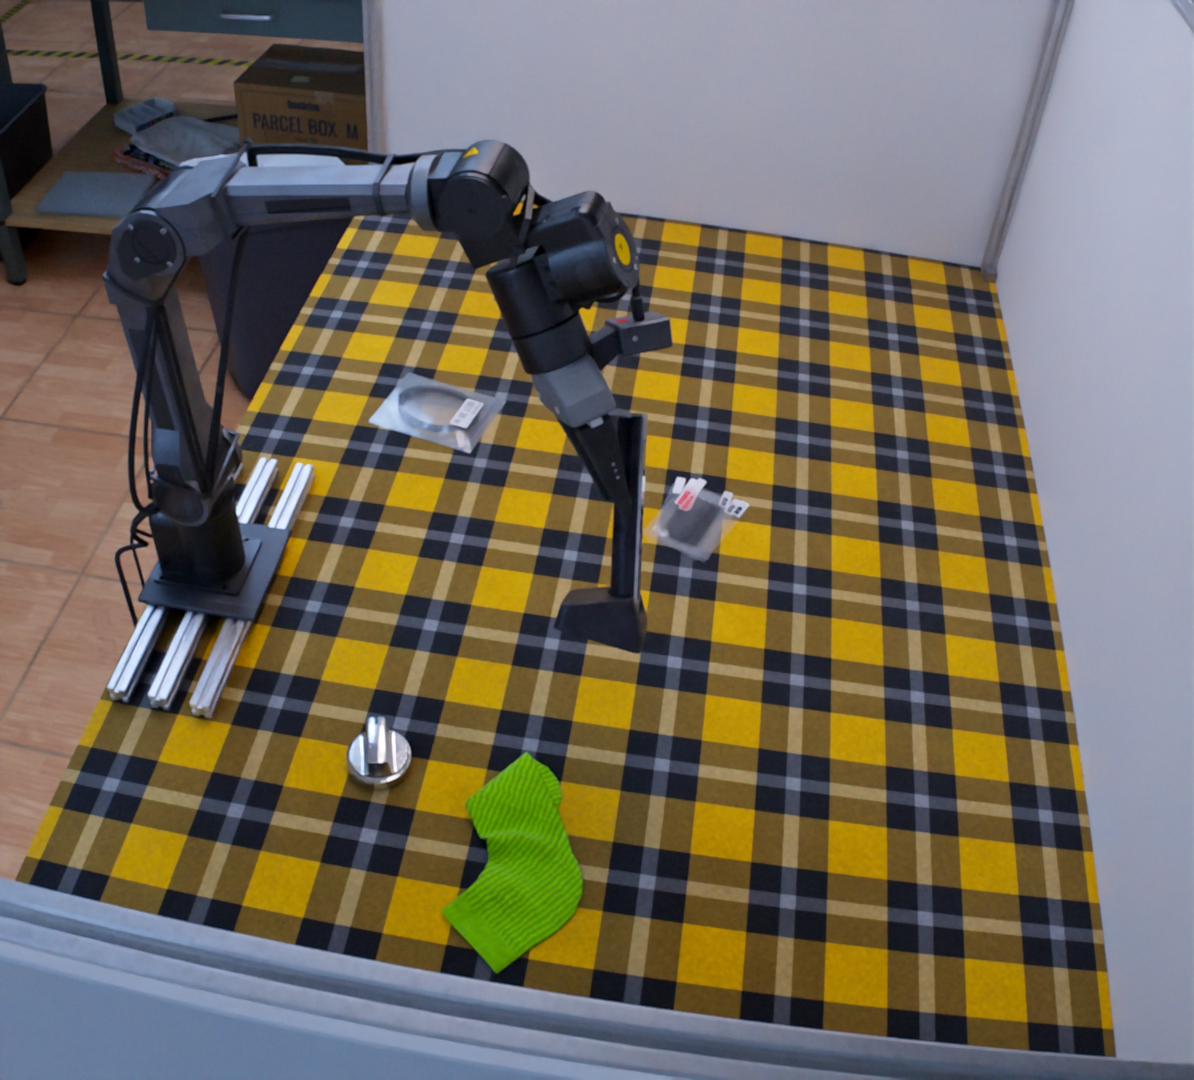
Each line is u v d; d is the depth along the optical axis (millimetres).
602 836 1076
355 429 1438
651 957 995
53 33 4089
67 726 2020
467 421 1444
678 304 1666
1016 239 1677
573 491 1388
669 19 1606
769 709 1188
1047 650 1264
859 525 1380
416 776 1106
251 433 1422
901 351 1628
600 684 1197
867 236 1797
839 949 1009
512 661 1209
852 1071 332
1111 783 1074
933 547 1364
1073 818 1115
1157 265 1123
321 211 888
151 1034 351
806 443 1476
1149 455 1096
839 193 1755
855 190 1747
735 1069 326
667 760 1138
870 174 1725
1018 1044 951
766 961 998
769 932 1018
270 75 2910
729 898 1039
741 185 1770
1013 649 1263
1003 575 1340
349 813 1073
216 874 1018
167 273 936
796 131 1696
